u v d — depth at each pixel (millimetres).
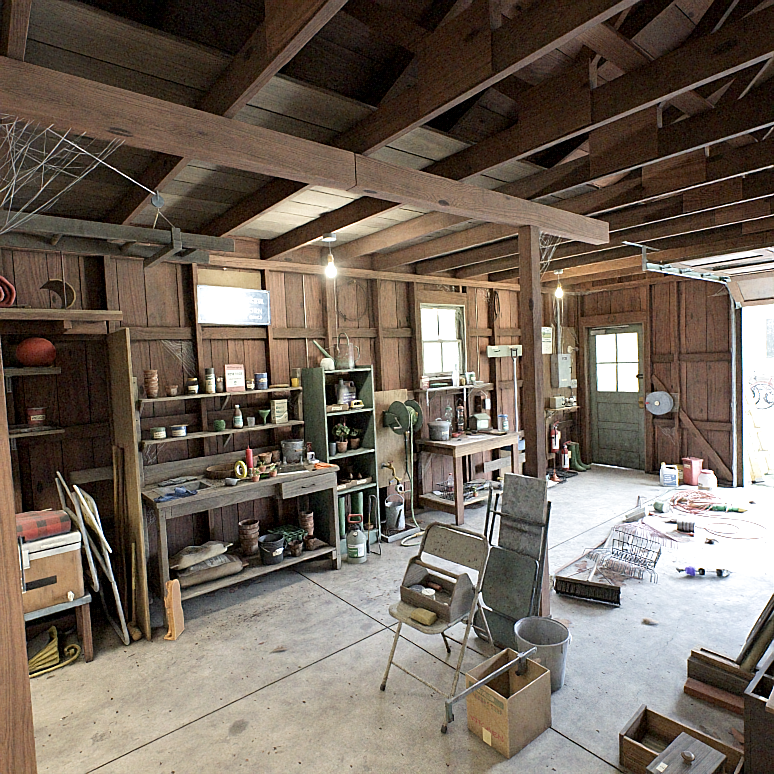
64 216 3406
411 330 5425
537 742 2195
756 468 6034
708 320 6148
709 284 6114
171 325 3900
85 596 2931
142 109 1615
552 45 1458
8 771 1414
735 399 5863
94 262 3563
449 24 1719
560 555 4187
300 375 4417
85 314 2971
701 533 4532
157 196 2497
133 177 2680
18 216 2008
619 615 3206
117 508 3462
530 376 3017
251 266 4213
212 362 4106
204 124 1741
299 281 4605
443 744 2208
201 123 1734
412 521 5206
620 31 3062
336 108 2045
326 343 4745
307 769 2106
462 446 5013
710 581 3609
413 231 3715
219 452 4151
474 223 3949
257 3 2369
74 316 2936
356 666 2798
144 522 3621
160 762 2179
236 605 3573
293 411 4529
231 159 1821
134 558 3226
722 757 1605
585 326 7297
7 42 1346
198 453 4042
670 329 6491
